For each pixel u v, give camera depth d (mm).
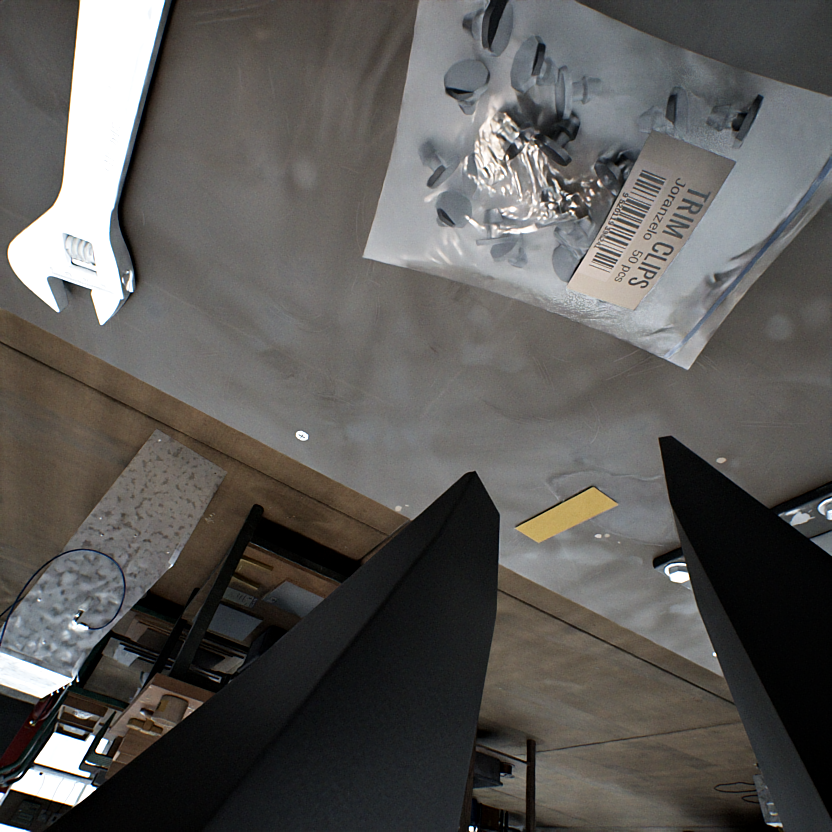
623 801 4850
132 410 1805
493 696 3304
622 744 3588
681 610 392
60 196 213
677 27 152
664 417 259
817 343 216
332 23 165
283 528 2210
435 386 271
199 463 1909
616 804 4993
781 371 229
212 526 2308
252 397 301
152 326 274
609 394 255
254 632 2667
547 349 242
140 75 178
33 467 2209
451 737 54
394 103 179
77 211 217
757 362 228
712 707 2843
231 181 209
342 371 274
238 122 192
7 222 241
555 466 299
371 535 2127
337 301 243
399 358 261
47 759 4930
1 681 1530
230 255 234
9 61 190
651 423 264
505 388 264
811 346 218
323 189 205
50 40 182
